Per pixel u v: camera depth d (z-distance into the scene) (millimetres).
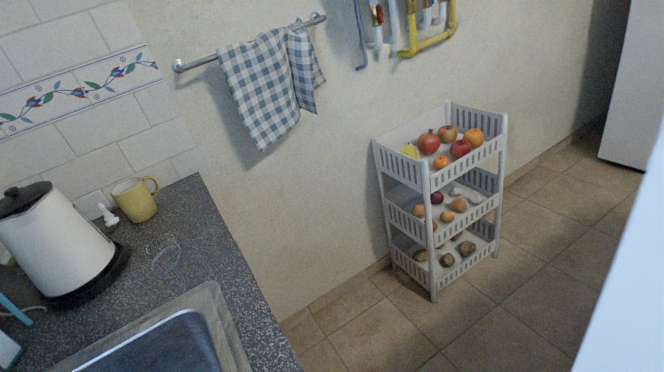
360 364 1303
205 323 563
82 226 644
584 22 1697
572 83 1865
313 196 1285
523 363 1157
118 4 778
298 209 1275
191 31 874
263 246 1264
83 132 845
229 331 500
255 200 1169
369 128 1286
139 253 736
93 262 648
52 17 730
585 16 1681
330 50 1084
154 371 576
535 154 1968
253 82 919
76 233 627
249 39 951
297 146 1165
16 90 748
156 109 906
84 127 841
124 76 841
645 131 1622
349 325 1458
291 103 993
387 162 1244
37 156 817
